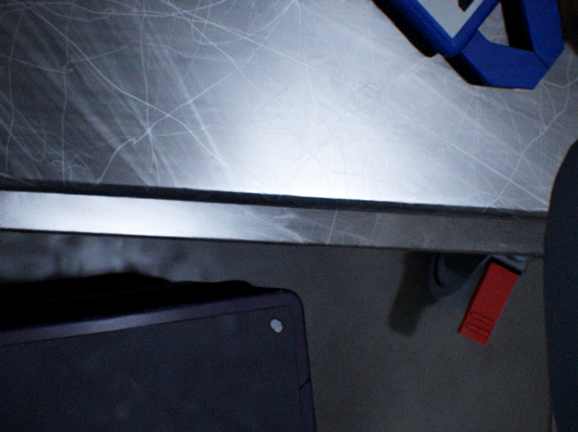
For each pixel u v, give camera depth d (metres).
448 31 0.379
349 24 0.378
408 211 0.388
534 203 0.402
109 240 1.233
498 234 1.093
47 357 0.960
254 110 0.366
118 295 1.082
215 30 0.362
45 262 1.209
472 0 0.382
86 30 0.348
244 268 1.286
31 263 1.204
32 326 0.957
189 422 1.002
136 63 0.353
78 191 0.349
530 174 0.402
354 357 1.331
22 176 0.341
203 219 0.992
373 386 1.339
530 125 0.402
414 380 1.358
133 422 0.985
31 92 0.342
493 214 0.398
